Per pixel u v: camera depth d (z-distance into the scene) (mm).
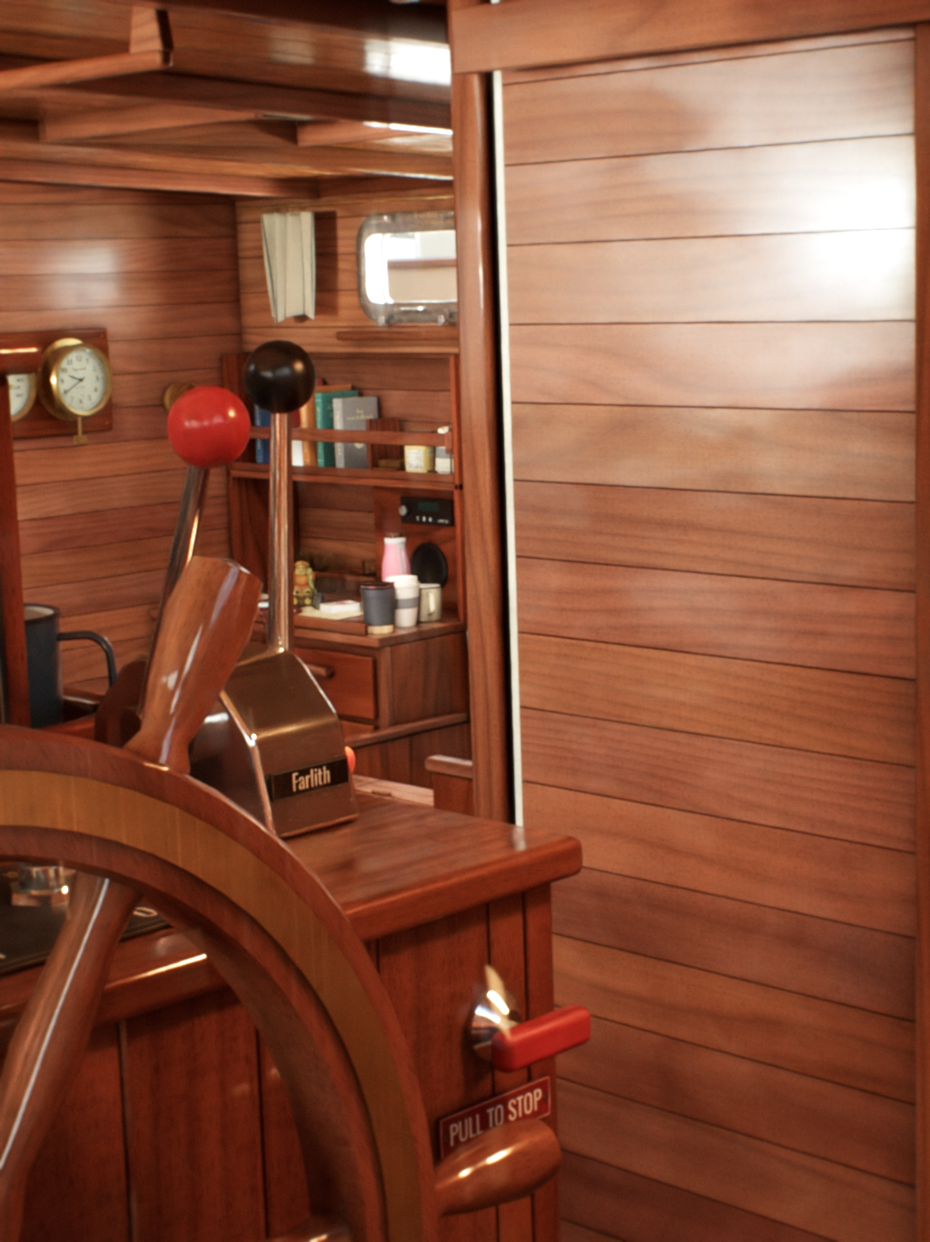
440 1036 1037
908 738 2220
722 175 2286
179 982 906
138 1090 911
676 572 2401
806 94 2202
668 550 2404
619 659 2475
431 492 5757
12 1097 776
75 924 792
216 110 3892
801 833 2330
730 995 2428
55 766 761
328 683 5534
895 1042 2281
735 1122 2447
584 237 2427
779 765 2338
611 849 2522
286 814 1091
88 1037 792
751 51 2241
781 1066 2391
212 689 814
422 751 5488
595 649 2498
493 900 1039
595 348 2438
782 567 2301
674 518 2393
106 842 780
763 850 2368
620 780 2498
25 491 5691
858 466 2218
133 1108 910
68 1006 783
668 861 2464
